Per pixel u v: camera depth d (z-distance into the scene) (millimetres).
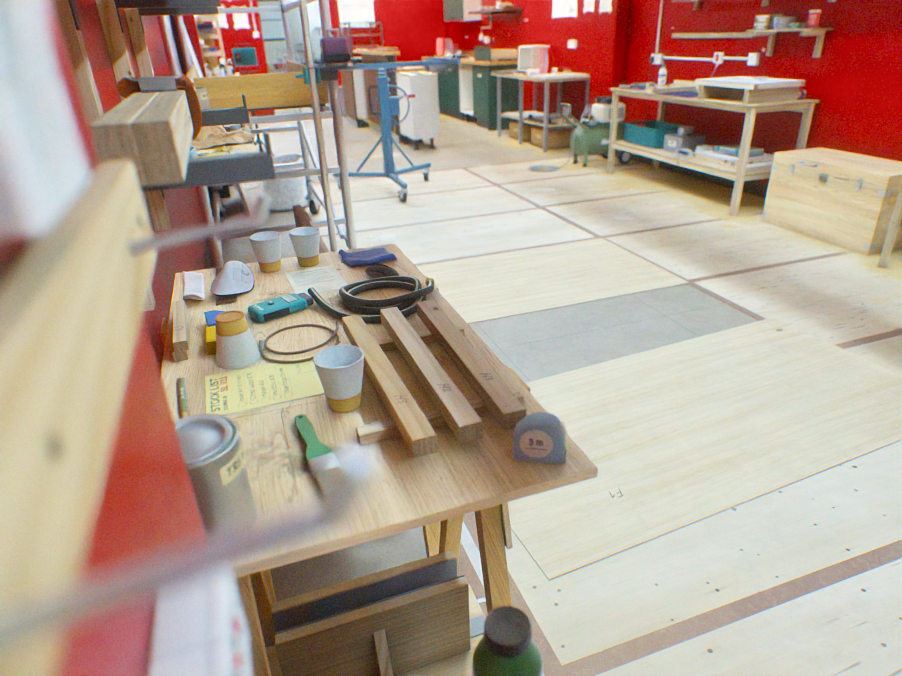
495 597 1142
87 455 215
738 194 4547
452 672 1284
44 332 196
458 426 875
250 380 1103
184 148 709
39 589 158
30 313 190
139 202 427
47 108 207
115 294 303
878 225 3691
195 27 5043
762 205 4853
